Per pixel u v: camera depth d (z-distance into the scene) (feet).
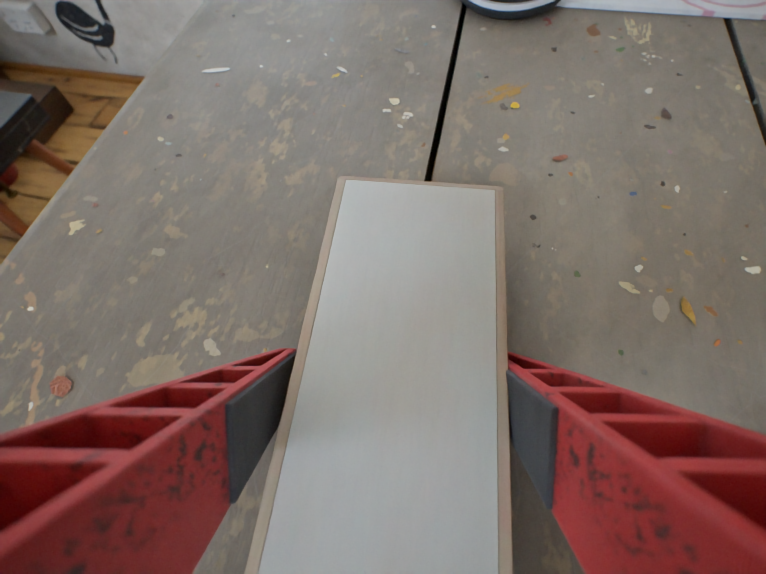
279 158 0.507
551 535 0.308
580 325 0.389
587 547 0.165
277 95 0.566
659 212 0.451
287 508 0.239
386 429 0.258
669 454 0.173
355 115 0.541
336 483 0.244
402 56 0.601
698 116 0.522
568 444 0.183
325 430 0.259
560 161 0.492
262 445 0.245
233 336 0.393
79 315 0.409
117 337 0.396
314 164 0.500
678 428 0.171
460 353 0.281
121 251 0.446
